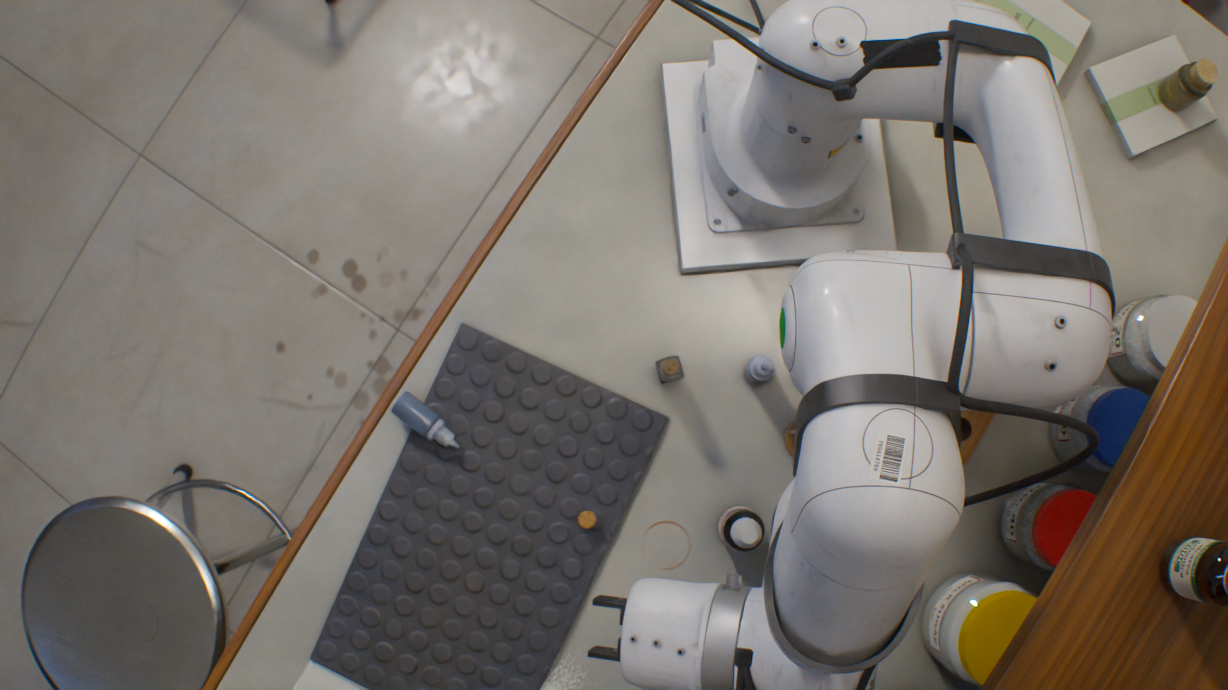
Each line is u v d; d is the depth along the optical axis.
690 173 0.874
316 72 1.790
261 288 1.763
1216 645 0.523
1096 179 0.886
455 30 1.791
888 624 0.534
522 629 0.862
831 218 0.864
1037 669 0.524
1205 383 0.534
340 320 1.756
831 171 0.794
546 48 1.786
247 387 1.750
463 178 1.771
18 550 1.735
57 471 1.745
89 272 1.771
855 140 0.798
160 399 1.751
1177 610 0.525
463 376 0.878
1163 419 0.533
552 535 0.867
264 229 1.770
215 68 1.795
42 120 1.796
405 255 1.763
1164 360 0.784
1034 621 0.530
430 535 0.869
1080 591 0.527
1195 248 0.880
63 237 1.777
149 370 1.756
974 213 0.886
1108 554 0.528
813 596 0.514
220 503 1.736
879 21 0.592
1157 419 0.533
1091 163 0.888
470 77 1.784
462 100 1.781
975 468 0.870
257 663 0.866
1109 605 0.526
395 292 1.758
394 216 1.768
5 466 1.747
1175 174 0.886
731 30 0.624
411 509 0.870
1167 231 0.882
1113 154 0.888
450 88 1.783
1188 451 0.531
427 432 0.856
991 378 0.497
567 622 0.861
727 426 0.876
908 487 0.446
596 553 0.865
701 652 0.645
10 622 1.725
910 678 0.857
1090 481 0.867
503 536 0.868
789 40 0.599
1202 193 0.884
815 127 0.659
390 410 0.881
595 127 0.896
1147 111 0.876
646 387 0.879
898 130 0.892
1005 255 0.501
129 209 1.778
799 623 0.544
